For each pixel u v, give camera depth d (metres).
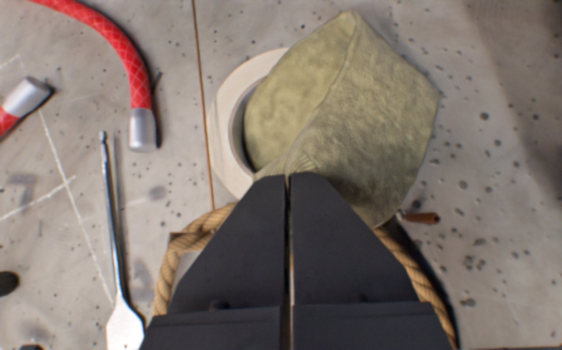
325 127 0.156
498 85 0.198
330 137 0.153
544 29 0.198
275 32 0.231
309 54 0.189
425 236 0.192
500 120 0.194
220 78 0.234
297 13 0.230
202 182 0.224
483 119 0.196
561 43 0.195
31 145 0.256
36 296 0.234
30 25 0.275
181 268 0.217
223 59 0.236
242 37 0.236
